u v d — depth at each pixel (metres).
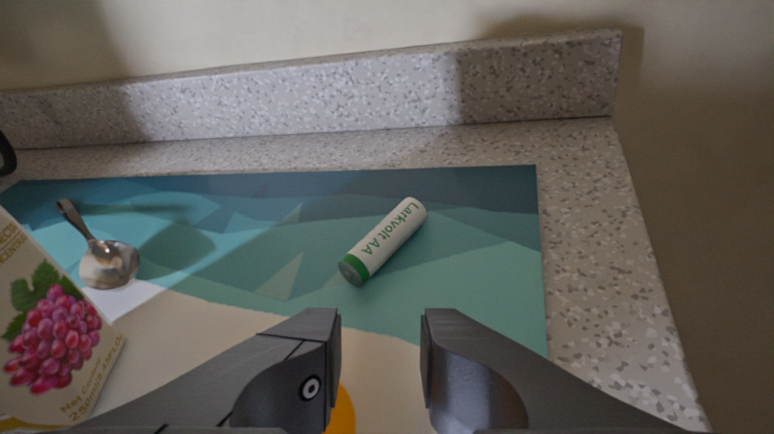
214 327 0.200
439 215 0.228
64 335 0.166
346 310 0.193
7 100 0.368
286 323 0.111
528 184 0.234
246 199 0.272
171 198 0.289
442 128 0.297
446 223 0.223
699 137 0.282
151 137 0.361
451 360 0.097
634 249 0.192
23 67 0.362
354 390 0.165
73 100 0.353
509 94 0.275
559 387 0.083
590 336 0.166
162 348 0.196
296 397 0.096
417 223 0.215
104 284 0.230
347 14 0.280
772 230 0.314
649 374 0.151
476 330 0.108
